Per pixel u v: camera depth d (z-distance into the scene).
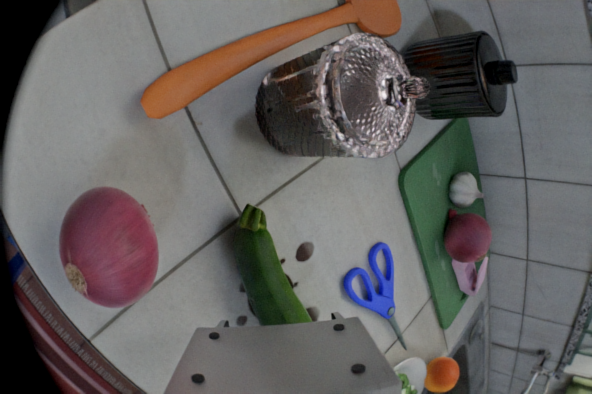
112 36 0.159
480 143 0.509
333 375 0.111
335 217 0.325
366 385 0.103
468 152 0.491
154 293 0.207
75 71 0.144
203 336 0.144
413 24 0.385
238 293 0.259
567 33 0.284
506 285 0.641
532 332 0.646
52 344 0.576
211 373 0.109
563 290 0.514
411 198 0.391
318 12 0.281
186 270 0.225
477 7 0.364
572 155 0.382
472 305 0.618
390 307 0.386
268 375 0.111
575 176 0.394
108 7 0.148
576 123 0.350
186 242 0.224
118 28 0.160
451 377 0.455
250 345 0.138
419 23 0.395
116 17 0.156
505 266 0.616
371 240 0.365
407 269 0.422
